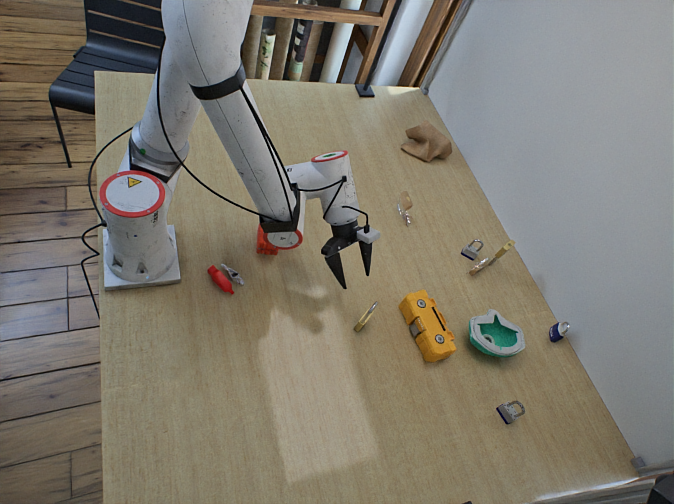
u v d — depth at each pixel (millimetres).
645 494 541
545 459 1029
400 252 1263
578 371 1193
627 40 1022
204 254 1095
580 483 1018
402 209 1360
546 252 1285
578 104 1151
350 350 1054
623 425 1113
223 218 1170
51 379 1671
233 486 837
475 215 1431
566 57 1171
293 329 1046
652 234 1009
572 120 1171
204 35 588
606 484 1033
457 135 1604
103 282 990
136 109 1305
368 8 2410
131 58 2128
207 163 1260
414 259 1262
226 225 1160
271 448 890
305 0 2063
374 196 1360
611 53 1059
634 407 1083
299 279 1126
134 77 1377
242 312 1036
